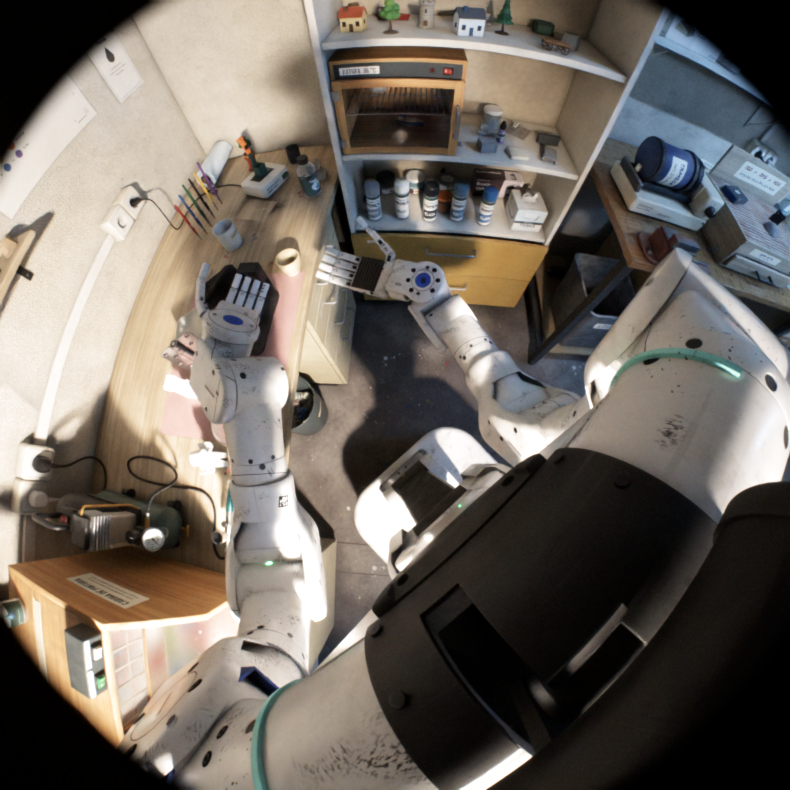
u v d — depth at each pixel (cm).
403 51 51.6
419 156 77.1
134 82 51.2
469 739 5.2
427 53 51.1
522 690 6.3
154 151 70.8
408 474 90.6
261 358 37.5
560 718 5.1
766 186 54.7
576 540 7.9
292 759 6.0
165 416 67.5
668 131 72.7
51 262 46.5
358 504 98.1
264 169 83.4
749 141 60.8
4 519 34.6
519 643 6.5
